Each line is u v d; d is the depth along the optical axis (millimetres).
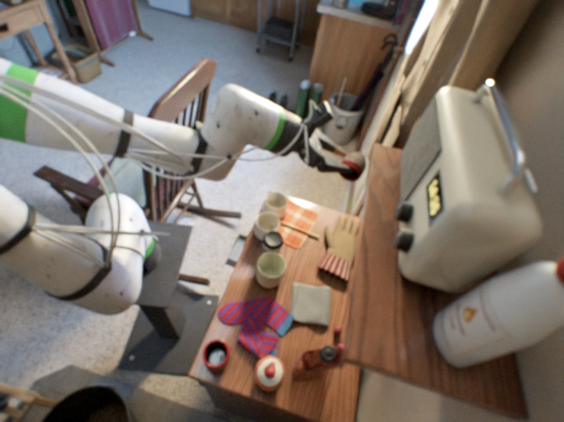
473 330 283
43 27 2656
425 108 636
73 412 1141
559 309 219
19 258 455
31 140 486
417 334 342
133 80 2863
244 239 1908
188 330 1513
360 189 1779
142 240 749
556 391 288
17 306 1486
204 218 1971
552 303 221
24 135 475
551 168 377
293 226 1047
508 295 252
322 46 2404
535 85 458
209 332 801
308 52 3782
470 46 473
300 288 908
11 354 1358
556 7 465
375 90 2552
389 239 424
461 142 328
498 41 452
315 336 832
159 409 1297
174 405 1313
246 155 2413
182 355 1438
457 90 403
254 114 591
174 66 3127
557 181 362
